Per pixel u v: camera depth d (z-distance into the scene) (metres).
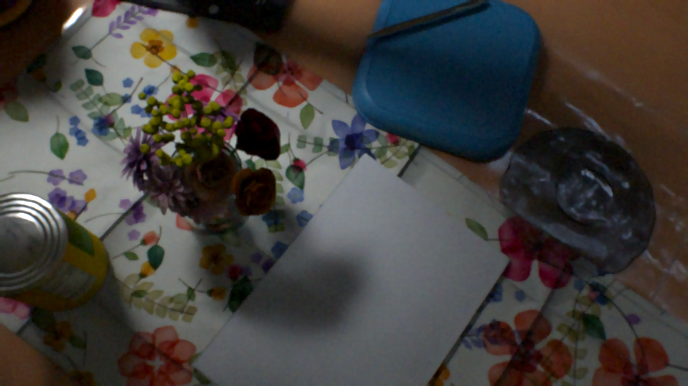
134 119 0.561
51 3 0.594
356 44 0.603
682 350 0.528
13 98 0.558
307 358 0.499
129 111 0.563
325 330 0.507
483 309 0.528
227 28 0.597
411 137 0.568
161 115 0.417
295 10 0.611
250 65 0.586
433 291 0.524
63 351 0.493
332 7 0.615
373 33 0.569
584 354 0.522
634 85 0.610
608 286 0.541
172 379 0.492
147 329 0.503
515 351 0.519
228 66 0.584
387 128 0.567
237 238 0.533
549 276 0.541
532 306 0.532
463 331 0.521
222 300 0.515
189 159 0.387
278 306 0.511
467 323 0.517
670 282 0.549
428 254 0.534
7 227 0.421
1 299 0.502
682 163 0.587
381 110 0.555
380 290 0.521
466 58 0.577
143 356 0.496
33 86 0.563
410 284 0.524
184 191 0.424
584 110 0.598
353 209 0.542
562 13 0.632
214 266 0.524
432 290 0.524
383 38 0.578
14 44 0.577
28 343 0.495
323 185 0.553
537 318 0.529
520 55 0.582
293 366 0.497
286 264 0.522
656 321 0.535
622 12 0.637
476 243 0.540
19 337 0.496
